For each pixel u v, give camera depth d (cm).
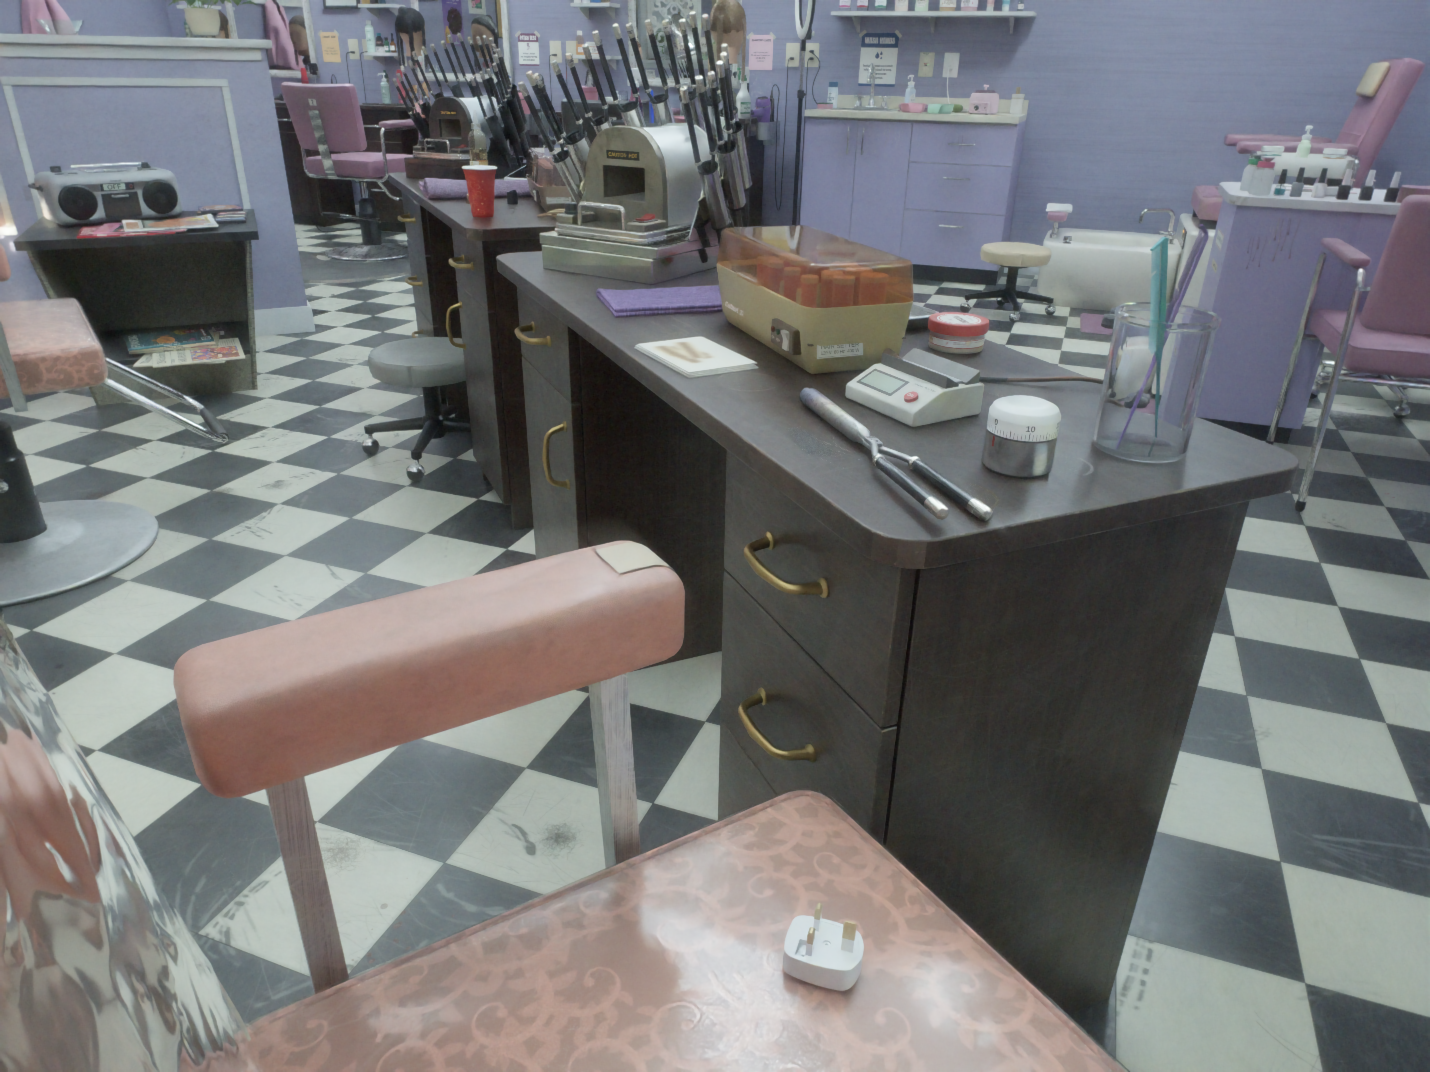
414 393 350.2
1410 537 254.1
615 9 604.4
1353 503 274.0
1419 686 191.4
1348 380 253.7
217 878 141.1
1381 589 227.8
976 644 86.8
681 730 174.7
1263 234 294.8
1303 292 297.2
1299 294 297.8
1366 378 252.4
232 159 390.9
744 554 97.7
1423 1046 119.7
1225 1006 124.5
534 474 197.8
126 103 369.3
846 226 557.4
